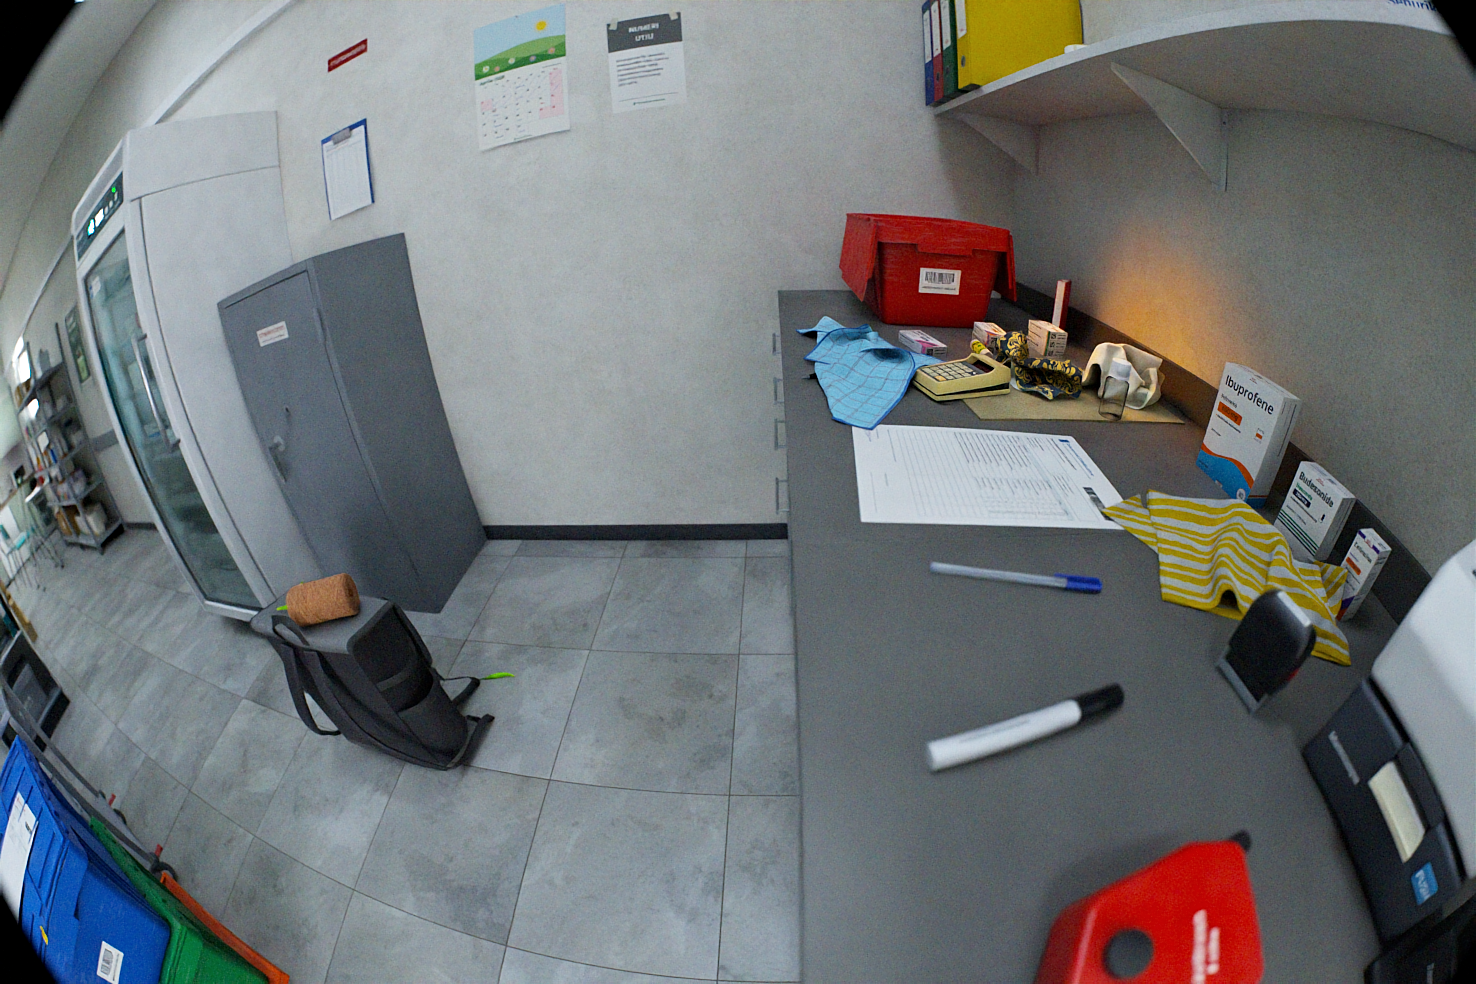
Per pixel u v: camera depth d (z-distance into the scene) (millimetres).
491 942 748
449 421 1699
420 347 1490
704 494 1843
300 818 889
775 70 1080
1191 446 581
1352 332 308
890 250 964
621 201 1299
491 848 947
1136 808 212
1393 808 87
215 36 608
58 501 1594
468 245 1352
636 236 1359
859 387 737
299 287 971
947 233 919
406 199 1245
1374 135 152
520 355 1564
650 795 1101
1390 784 99
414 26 898
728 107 1146
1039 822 220
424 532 1554
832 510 480
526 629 1568
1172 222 627
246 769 960
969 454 562
